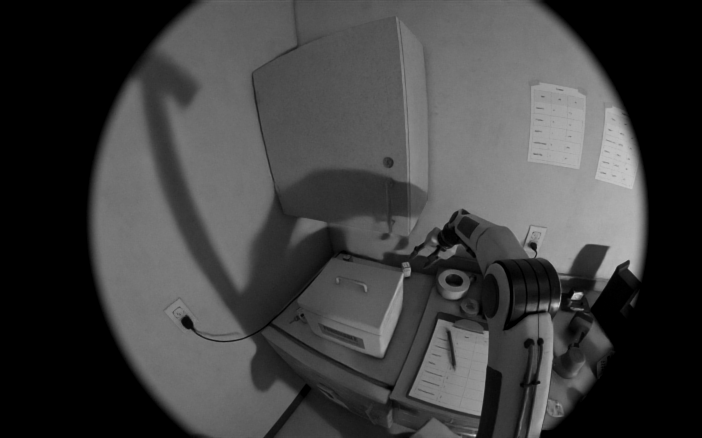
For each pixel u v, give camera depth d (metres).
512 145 0.538
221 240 0.582
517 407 0.136
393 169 0.492
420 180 0.613
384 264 0.993
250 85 0.563
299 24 0.620
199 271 0.513
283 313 0.764
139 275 0.333
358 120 0.470
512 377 0.161
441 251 0.633
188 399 0.397
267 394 0.769
